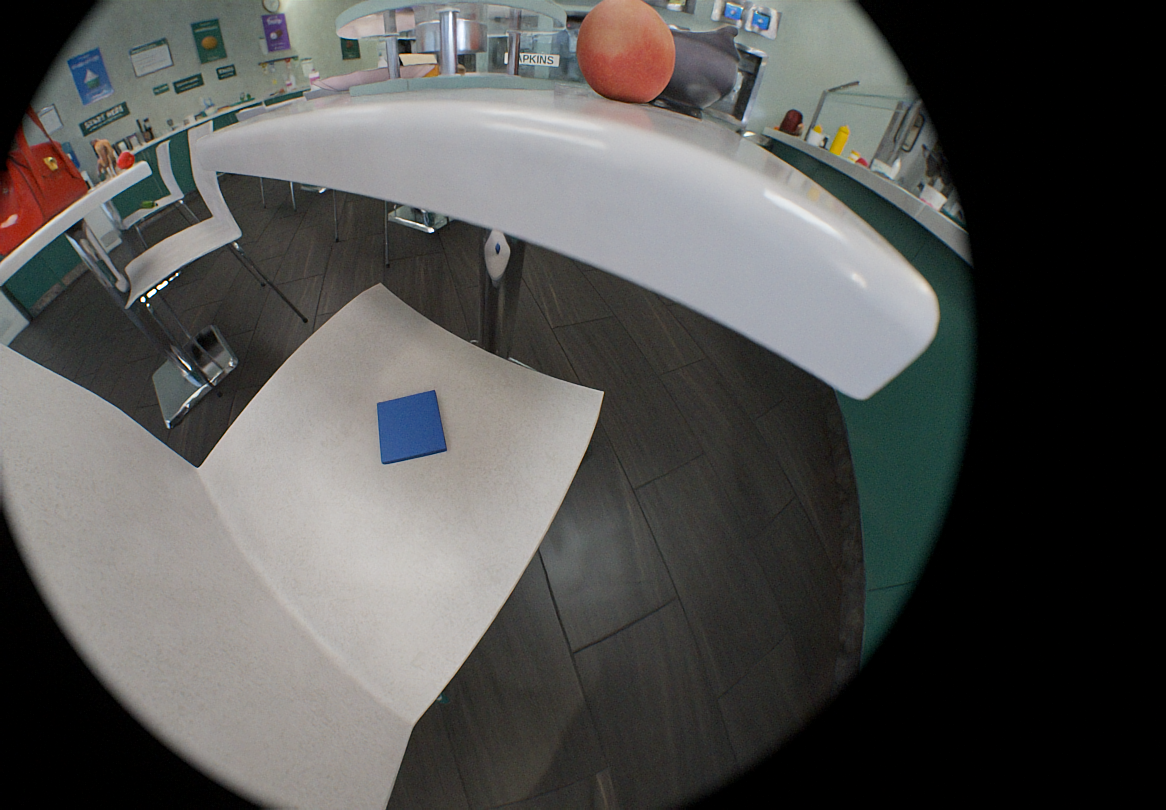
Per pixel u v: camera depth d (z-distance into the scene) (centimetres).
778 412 78.9
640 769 21.6
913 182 85.0
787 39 103.2
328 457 31.1
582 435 31.5
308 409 34.7
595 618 47.8
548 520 25.8
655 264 6.9
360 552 24.8
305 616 20.3
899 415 38.1
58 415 10.3
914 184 84.9
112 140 161.5
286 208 192.0
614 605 49.3
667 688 33.8
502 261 43.0
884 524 30.6
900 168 90.3
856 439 53.7
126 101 154.0
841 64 83.5
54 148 25.0
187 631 9.3
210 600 13.4
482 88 15.3
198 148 21.0
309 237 156.3
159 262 64.7
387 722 12.9
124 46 115.2
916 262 37.3
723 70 16.8
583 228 7.5
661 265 6.8
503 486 28.6
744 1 103.4
